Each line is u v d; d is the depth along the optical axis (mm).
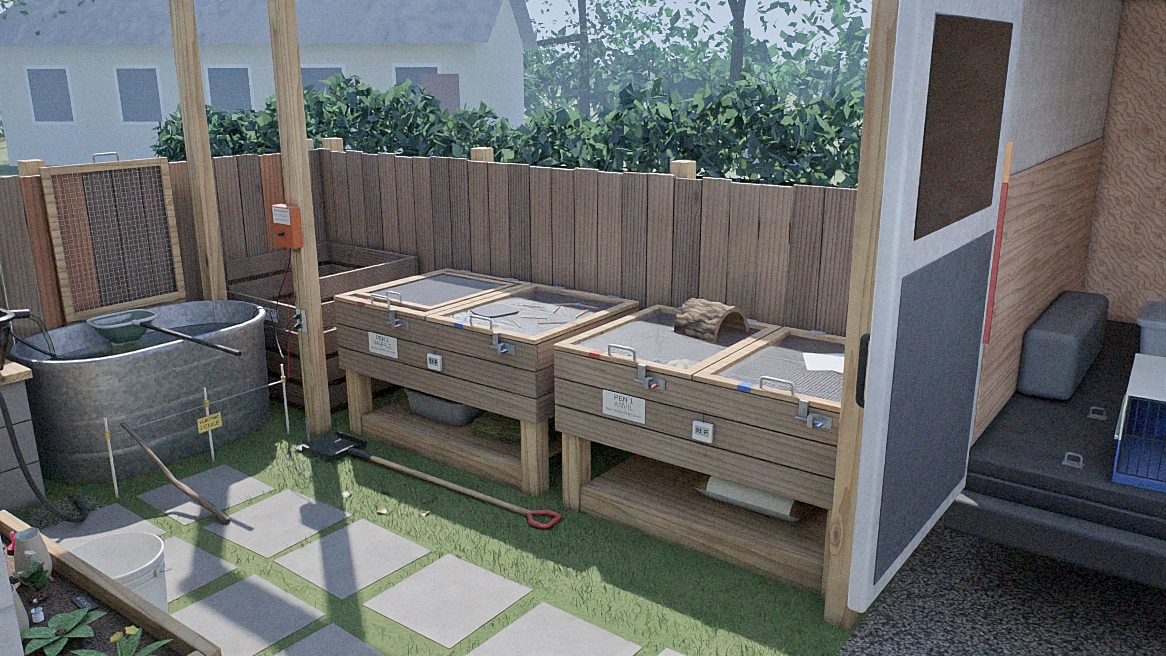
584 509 3847
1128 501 2702
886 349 2031
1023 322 3414
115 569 2994
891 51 2553
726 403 3270
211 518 3830
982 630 3047
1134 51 4226
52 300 4496
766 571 3363
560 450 4234
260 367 4716
